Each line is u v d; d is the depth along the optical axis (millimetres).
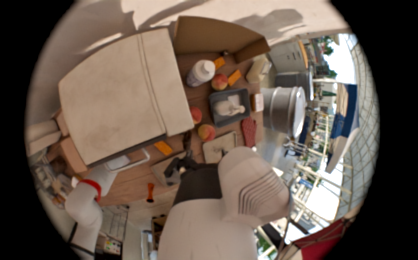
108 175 202
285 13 125
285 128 810
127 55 123
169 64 163
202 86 425
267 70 380
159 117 182
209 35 235
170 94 180
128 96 147
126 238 702
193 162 150
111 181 208
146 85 157
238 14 214
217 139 504
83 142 113
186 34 209
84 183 105
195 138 474
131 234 894
